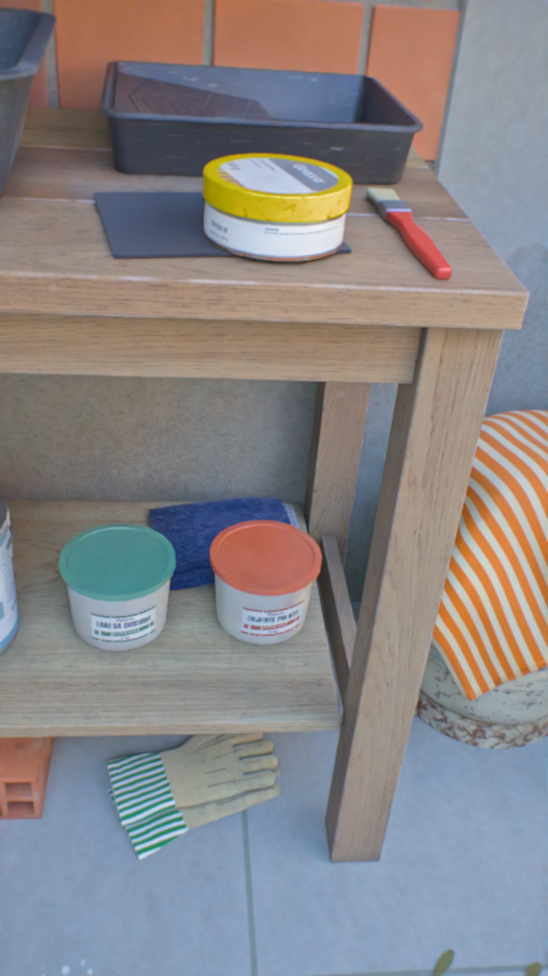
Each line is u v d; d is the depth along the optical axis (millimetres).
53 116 1135
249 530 1287
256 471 1525
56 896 1185
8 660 1196
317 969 1133
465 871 1260
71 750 1379
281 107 1173
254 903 1198
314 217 750
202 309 744
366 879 1239
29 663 1195
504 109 1225
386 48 1174
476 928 1193
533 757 1436
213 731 1144
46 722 1116
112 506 1495
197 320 791
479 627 1265
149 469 1503
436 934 1182
